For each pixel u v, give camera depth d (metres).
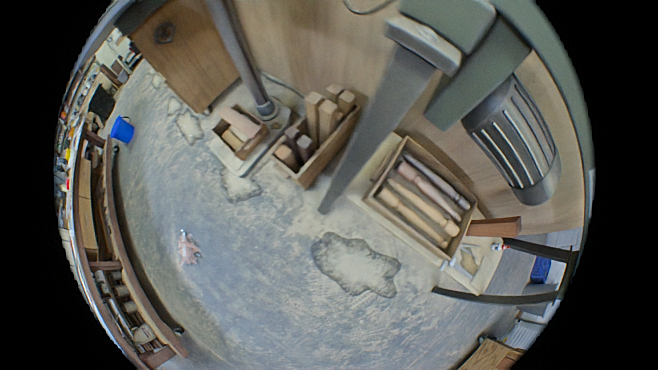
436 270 0.744
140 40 0.243
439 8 0.059
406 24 0.082
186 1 0.297
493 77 0.080
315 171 0.754
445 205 0.467
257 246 0.789
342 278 0.751
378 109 0.172
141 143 0.954
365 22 0.375
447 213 0.489
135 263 0.664
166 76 0.523
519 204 0.376
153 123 1.004
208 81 0.801
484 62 0.078
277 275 0.751
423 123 0.575
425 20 0.076
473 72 0.095
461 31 0.062
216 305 0.673
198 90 0.779
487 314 0.570
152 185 0.857
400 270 0.756
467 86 0.111
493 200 0.518
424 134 0.616
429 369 0.463
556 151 0.058
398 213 0.493
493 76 0.079
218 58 0.744
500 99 0.096
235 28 0.370
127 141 0.933
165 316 0.566
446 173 0.476
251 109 0.935
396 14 0.293
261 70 1.085
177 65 0.542
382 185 0.516
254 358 0.562
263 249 0.786
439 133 0.548
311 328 0.665
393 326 0.656
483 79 0.091
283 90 1.035
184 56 0.542
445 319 0.632
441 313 0.652
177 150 0.928
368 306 0.704
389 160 0.496
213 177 0.881
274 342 0.623
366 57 0.502
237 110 0.858
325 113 0.505
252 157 0.855
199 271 0.728
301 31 0.553
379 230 0.816
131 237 0.726
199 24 0.471
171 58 0.480
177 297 0.650
